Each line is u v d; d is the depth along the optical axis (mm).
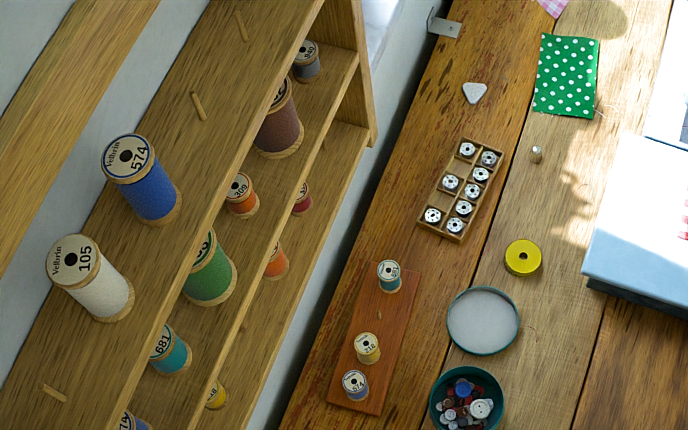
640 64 1202
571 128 1162
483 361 1019
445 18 1382
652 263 977
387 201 1136
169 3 511
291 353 1048
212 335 579
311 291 1054
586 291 1047
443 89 1212
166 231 480
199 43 543
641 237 994
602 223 1008
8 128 378
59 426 430
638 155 1047
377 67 1048
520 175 1135
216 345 575
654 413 964
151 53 509
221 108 516
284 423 1007
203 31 547
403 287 1063
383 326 1041
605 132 1153
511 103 1190
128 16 442
